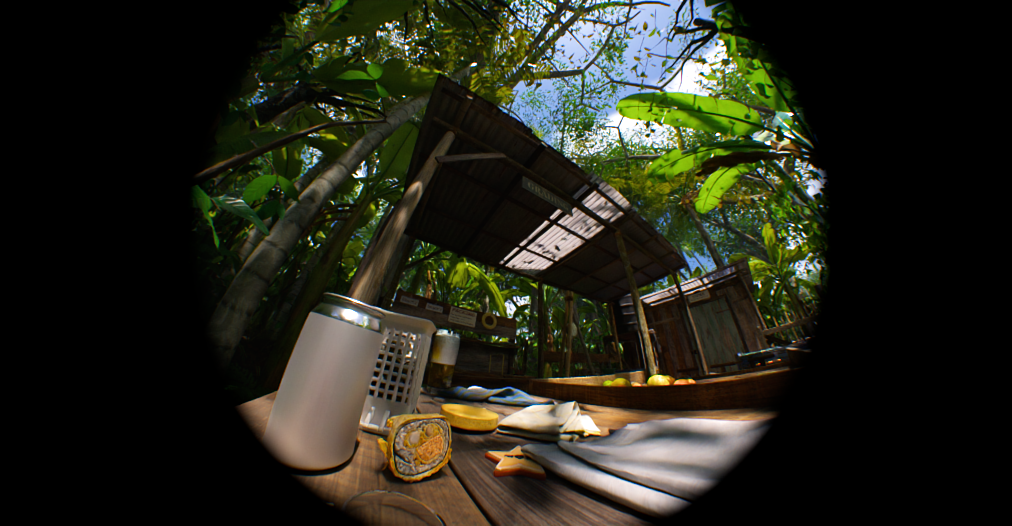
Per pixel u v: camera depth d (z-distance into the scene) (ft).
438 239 8.725
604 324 23.233
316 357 0.311
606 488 0.258
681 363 10.349
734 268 9.547
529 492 0.300
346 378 0.333
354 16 2.933
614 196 6.530
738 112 4.270
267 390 2.333
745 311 8.222
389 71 4.489
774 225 27.820
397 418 0.366
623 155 28.835
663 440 0.440
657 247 8.723
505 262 9.562
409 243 7.444
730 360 7.923
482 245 9.024
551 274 10.920
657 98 6.311
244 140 2.013
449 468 0.370
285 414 0.226
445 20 9.088
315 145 4.253
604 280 11.423
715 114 4.988
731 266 9.338
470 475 0.355
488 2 10.553
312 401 0.263
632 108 7.324
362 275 2.042
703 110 5.301
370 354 0.411
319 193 2.550
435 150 3.762
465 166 5.891
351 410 0.317
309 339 0.326
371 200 6.669
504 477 0.360
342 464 0.264
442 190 6.569
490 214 7.045
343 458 0.257
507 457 0.441
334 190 2.862
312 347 0.318
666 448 0.385
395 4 3.177
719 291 10.013
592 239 8.391
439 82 3.995
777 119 4.324
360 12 2.965
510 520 0.211
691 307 11.300
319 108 6.697
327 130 5.326
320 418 0.257
